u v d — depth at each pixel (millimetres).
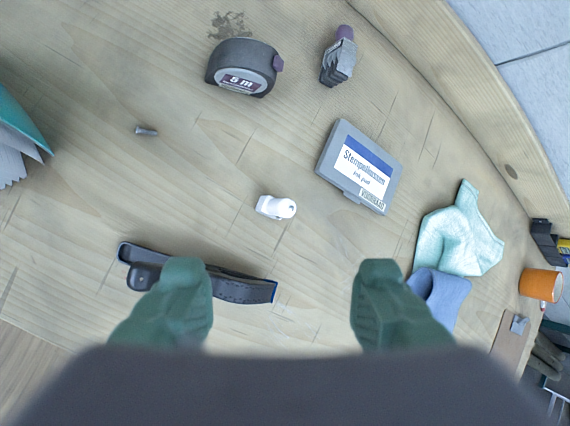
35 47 254
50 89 266
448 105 517
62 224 280
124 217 307
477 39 392
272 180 376
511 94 416
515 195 635
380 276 110
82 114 283
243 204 362
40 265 270
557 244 663
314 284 406
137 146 310
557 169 525
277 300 384
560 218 598
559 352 1849
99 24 282
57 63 267
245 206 363
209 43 337
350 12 421
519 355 709
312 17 393
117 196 303
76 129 282
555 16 299
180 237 333
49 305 273
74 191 284
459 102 491
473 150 553
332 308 419
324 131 405
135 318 89
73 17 268
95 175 293
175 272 111
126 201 308
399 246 468
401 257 471
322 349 415
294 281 393
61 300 279
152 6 305
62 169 278
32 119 260
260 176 370
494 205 593
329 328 419
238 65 287
